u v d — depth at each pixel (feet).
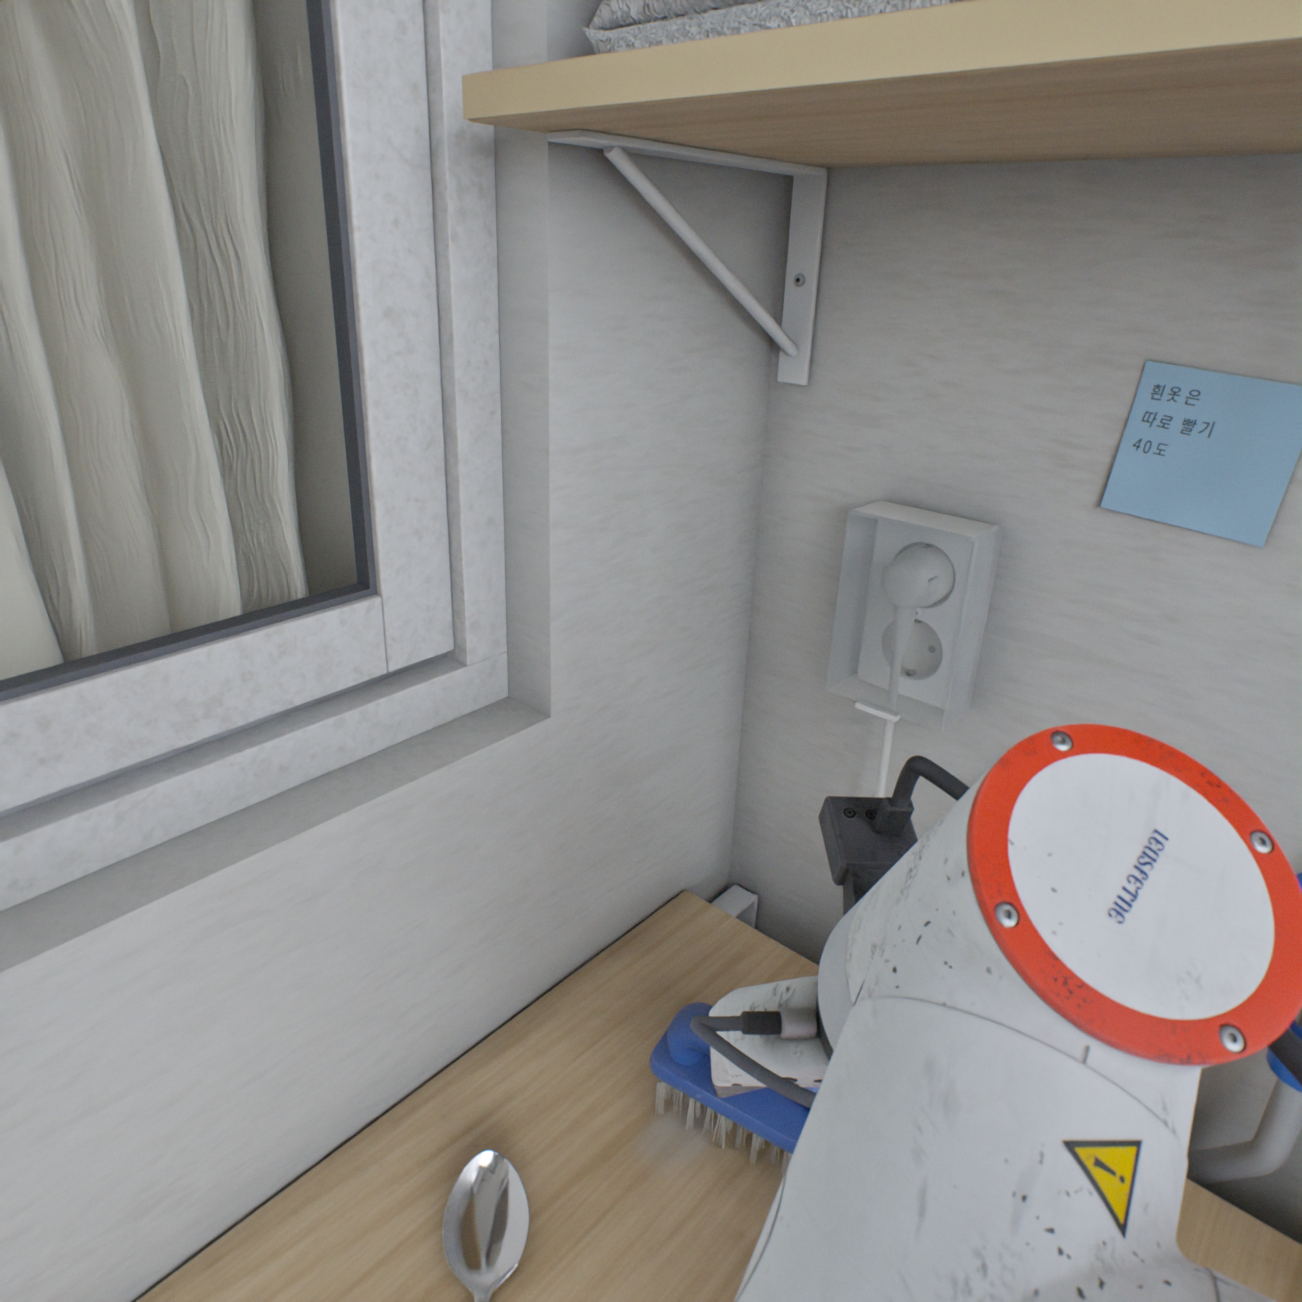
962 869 0.704
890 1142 0.624
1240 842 0.716
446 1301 1.387
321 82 1.289
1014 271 1.599
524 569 1.685
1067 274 1.544
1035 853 0.693
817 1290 0.582
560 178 1.416
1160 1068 0.636
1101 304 1.521
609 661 1.837
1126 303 1.497
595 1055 1.820
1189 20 0.703
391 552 1.557
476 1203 1.498
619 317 1.595
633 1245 1.473
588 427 1.612
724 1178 1.585
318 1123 1.578
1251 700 1.528
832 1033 1.010
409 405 1.504
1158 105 0.946
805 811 2.244
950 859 0.731
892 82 0.870
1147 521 1.562
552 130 1.321
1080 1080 0.622
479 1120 1.676
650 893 2.202
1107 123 1.079
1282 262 1.348
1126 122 1.066
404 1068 1.707
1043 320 1.588
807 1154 0.673
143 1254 1.377
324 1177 1.565
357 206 1.343
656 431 1.753
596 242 1.508
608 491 1.697
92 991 1.202
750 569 2.142
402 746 1.631
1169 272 1.445
